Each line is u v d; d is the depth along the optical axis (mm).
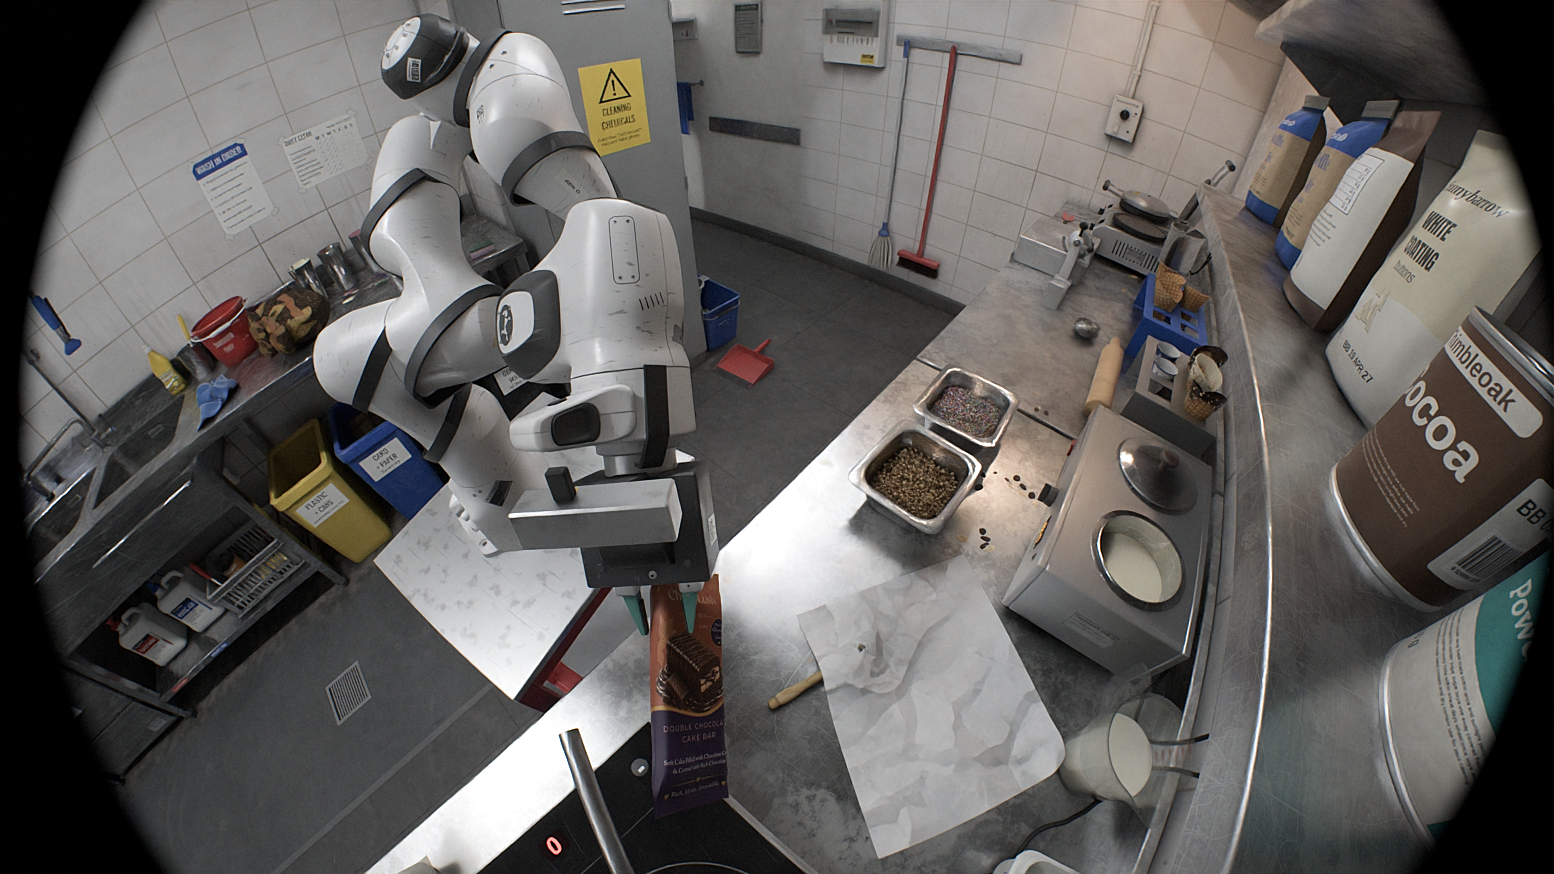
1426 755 57
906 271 2788
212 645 939
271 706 1002
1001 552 653
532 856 322
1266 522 152
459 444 469
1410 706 71
